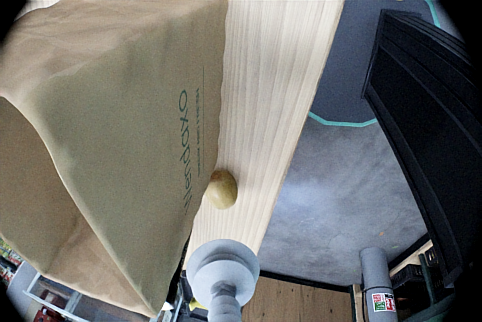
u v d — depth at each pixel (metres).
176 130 0.134
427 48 0.393
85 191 0.067
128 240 0.101
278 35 0.192
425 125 0.406
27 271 2.253
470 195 0.274
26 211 0.154
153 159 0.111
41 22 0.094
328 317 2.063
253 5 0.179
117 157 0.081
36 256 0.167
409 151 0.463
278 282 2.292
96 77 0.060
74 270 0.185
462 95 0.298
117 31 0.072
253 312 2.063
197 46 0.140
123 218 0.093
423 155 0.409
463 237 0.277
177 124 0.134
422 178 0.408
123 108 0.078
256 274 0.136
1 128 0.123
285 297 2.186
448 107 0.336
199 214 0.403
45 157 0.165
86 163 0.065
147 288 0.136
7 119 0.126
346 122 0.856
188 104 0.146
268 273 2.421
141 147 0.097
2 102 0.120
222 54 0.208
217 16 0.161
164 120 0.115
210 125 0.223
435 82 0.372
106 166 0.075
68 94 0.052
